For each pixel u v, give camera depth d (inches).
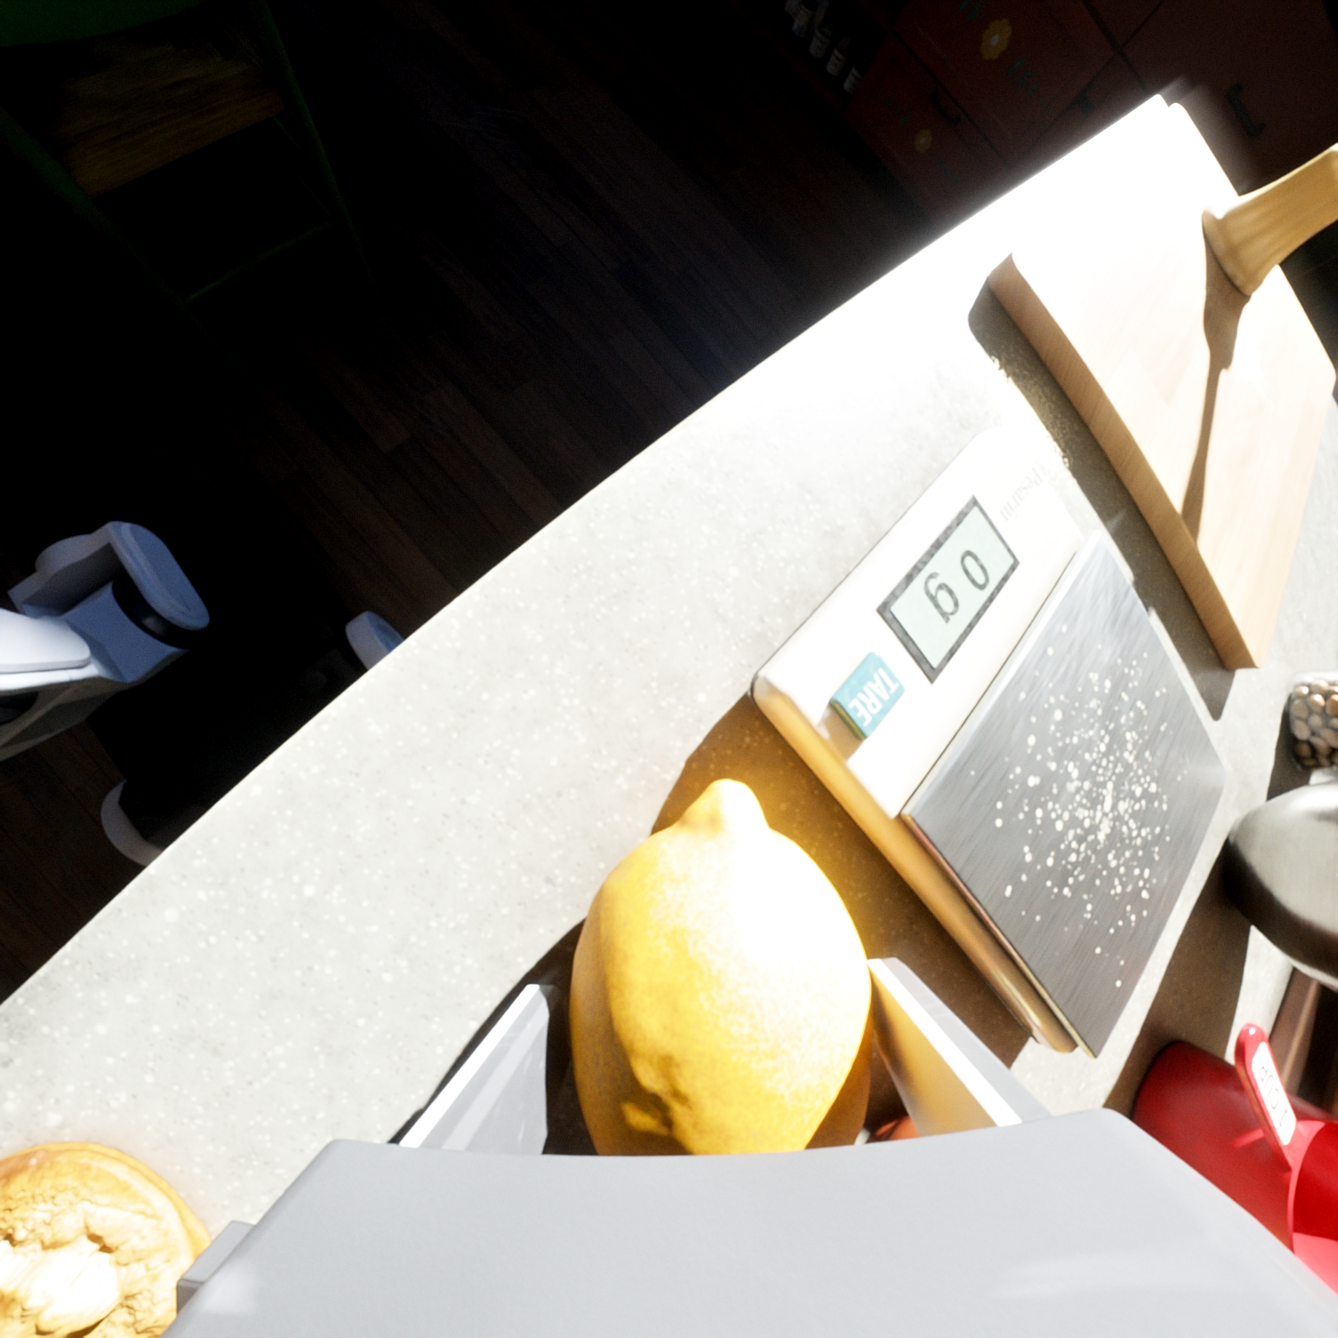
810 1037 2.82
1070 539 6.30
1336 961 6.23
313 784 4.53
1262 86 28.50
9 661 12.16
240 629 28.33
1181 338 8.83
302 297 36.84
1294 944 6.83
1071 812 5.45
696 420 5.99
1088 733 5.65
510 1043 3.07
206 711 27.40
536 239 42.84
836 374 6.67
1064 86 35.54
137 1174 3.59
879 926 6.06
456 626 5.03
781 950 3.06
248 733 27.26
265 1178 4.00
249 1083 4.08
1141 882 5.76
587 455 42.25
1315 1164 6.34
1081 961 5.34
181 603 23.27
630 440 43.45
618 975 3.20
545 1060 3.34
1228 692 9.01
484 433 40.02
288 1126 4.12
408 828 4.73
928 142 47.05
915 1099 2.76
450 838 4.83
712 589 5.84
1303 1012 8.63
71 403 31.42
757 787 5.77
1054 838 5.34
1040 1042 5.96
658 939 3.21
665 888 3.52
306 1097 4.20
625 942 3.33
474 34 43.19
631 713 5.44
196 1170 3.84
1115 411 7.68
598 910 3.86
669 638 5.64
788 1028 2.79
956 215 50.48
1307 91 27.61
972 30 37.09
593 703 5.34
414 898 4.68
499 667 5.11
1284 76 27.80
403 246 39.45
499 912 4.88
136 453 32.63
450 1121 2.29
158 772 25.07
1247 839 8.03
